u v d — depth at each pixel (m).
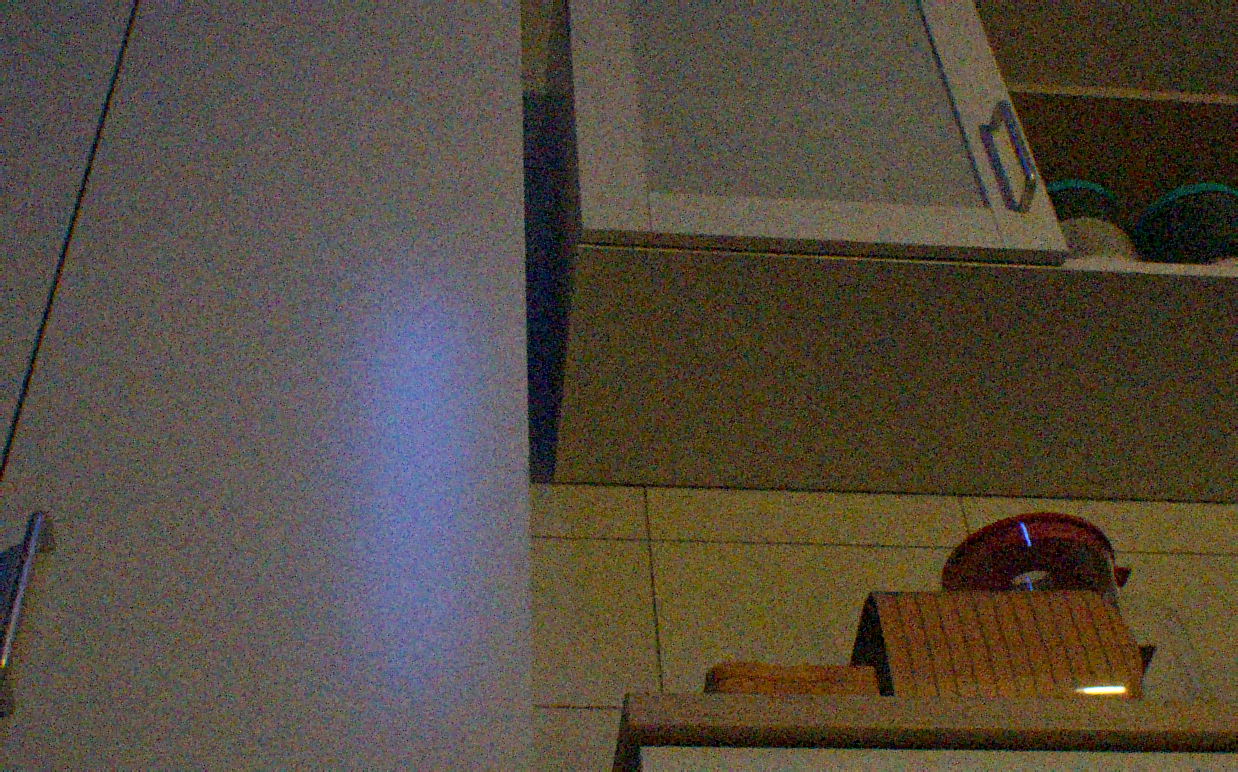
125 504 1.129
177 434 1.180
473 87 1.523
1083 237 1.673
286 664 1.049
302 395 1.220
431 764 1.007
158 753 0.994
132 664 1.037
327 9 1.592
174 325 1.259
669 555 1.652
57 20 1.535
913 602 1.075
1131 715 0.993
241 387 1.219
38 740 0.992
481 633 1.081
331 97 1.490
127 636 1.052
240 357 1.242
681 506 1.701
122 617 1.062
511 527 1.148
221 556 1.105
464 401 1.232
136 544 1.105
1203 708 1.002
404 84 1.515
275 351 1.250
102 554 1.097
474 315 1.300
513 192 1.417
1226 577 1.704
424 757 1.010
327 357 1.251
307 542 1.121
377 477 1.169
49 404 1.188
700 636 1.584
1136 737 0.988
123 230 1.332
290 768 0.995
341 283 1.312
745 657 1.571
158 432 1.179
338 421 1.204
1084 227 1.681
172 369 1.226
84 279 1.286
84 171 1.383
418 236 1.363
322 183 1.400
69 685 1.022
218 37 1.540
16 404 1.187
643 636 1.577
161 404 1.199
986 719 0.981
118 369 1.220
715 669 1.037
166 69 1.496
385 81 1.516
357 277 1.319
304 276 1.314
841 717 0.972
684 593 1.619
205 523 1.124
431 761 1.008
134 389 1.207
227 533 1.120
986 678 1.034
